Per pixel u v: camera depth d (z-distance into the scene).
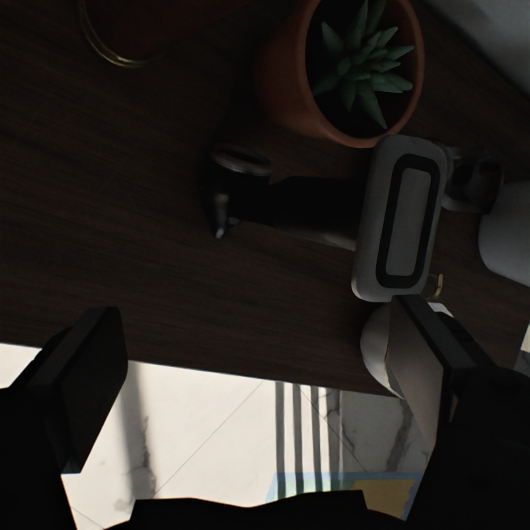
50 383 0.087
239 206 0.299
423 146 0.188
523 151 0.544
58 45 0.278
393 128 0.318
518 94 0.519
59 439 0.089
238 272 0.372
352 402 1.520
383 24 0.324
